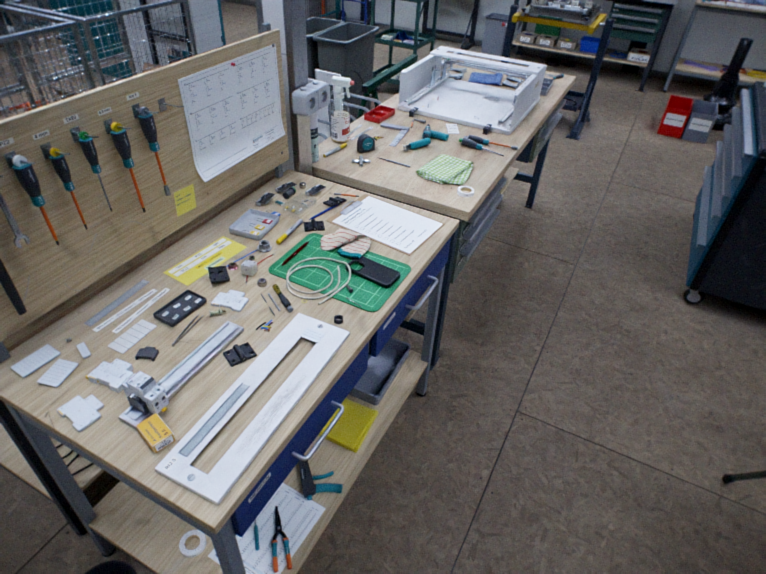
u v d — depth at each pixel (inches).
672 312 109.99
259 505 42.54
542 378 94.42
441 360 96.88
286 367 48.26
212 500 37.73
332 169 80.84
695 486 78.93
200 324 52.20
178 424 43.03
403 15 274.49
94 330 50.93
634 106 205.49
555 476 79.32
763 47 212.84
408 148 87.27
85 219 49.60
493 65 101.44
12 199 42.98
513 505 75.47
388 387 79.72
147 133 50.86
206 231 64.97
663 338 103.74
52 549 68.33
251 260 60.63
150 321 52.25
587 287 115.45
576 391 92.37
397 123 95.92
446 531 72.16
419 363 84.38
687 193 151.22
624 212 141.42
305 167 79.27
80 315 52.53
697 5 199.26
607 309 109.93
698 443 84.91
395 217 68.94
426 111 98.77
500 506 75.28
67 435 41.83
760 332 106.21
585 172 159.16
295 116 73.27
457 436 84.18
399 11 274.33
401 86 99.30
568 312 108.71
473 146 88.35
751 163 91.31
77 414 43.01
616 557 70.32
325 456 70.66
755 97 111.76
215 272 57.49
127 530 62.00
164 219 58.44
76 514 67.26
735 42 216.17
